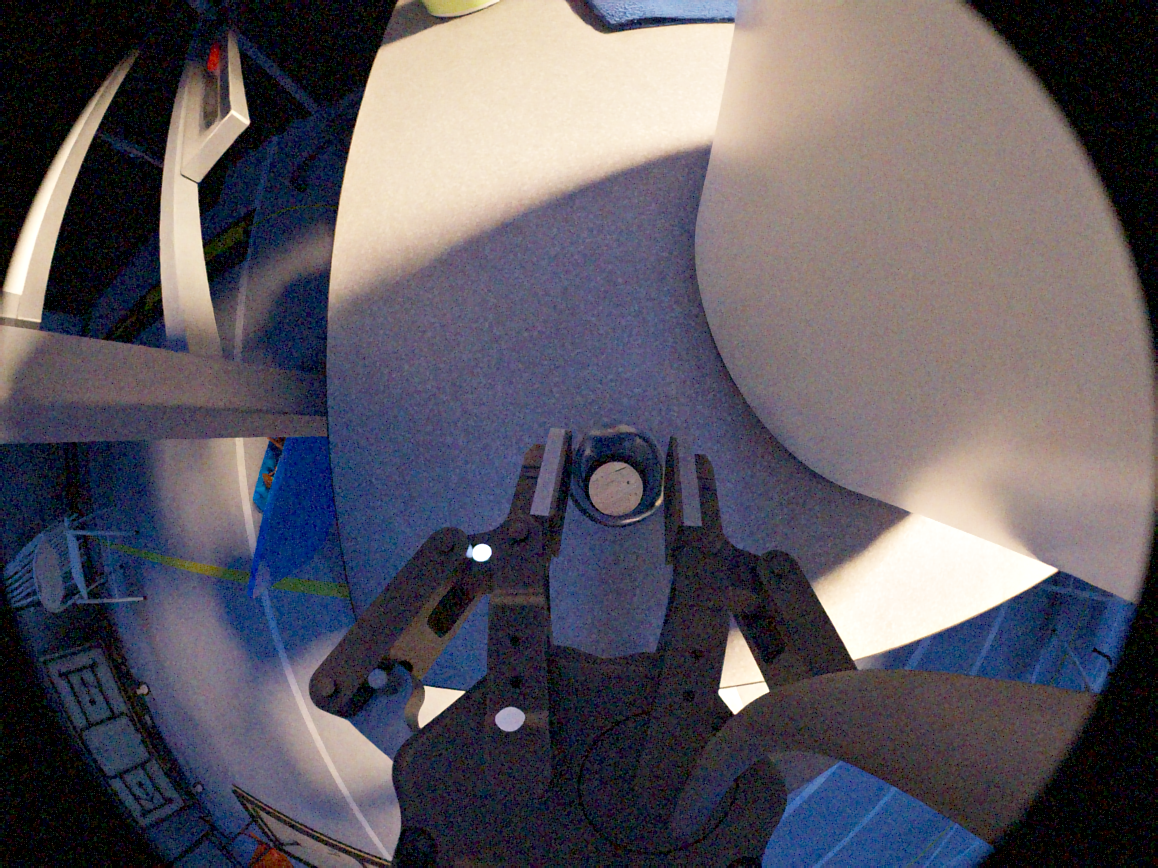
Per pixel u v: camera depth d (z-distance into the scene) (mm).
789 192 73
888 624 191
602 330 212
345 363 232
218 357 174
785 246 87
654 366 209
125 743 995
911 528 190
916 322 53
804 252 79
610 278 211
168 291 155
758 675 203
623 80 206
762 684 613
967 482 62
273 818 1168
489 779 52
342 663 73
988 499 57
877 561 193
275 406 205
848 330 78
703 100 200
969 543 182
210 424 160
